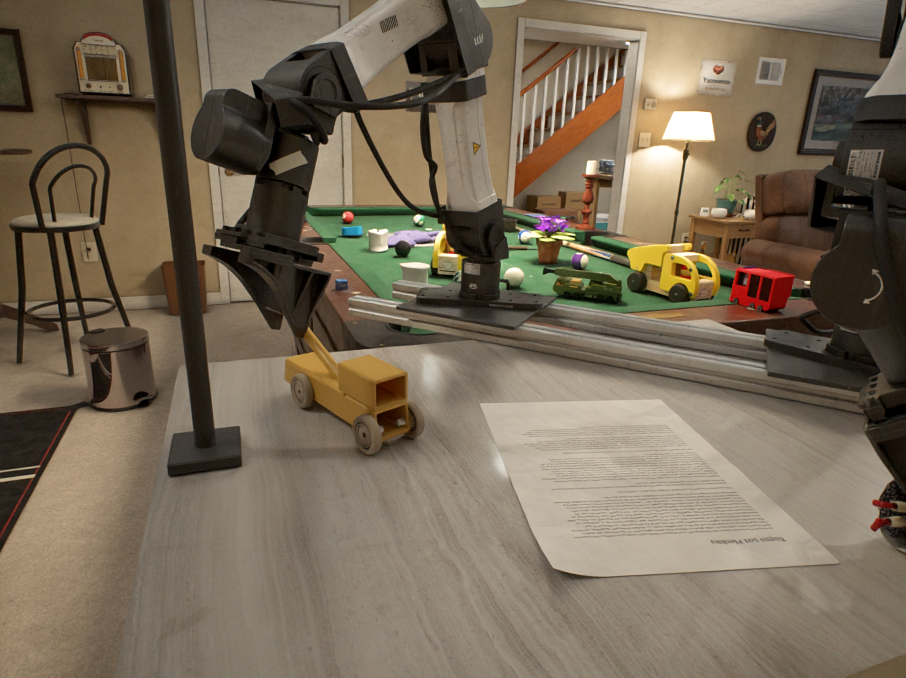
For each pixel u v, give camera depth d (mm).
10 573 1565
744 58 4993
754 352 818
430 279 1685
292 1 3707
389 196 4306
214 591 373
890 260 344
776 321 1255
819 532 451
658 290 1564
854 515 474
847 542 440
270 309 658
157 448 2209
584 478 511
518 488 494
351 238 2338
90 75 3313
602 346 778
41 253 3659
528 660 331
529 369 759
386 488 489
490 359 790
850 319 368
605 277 1490
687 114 4536
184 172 450
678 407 662
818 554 425
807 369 688
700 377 730
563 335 802
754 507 479
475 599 373
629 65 4735
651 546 428
